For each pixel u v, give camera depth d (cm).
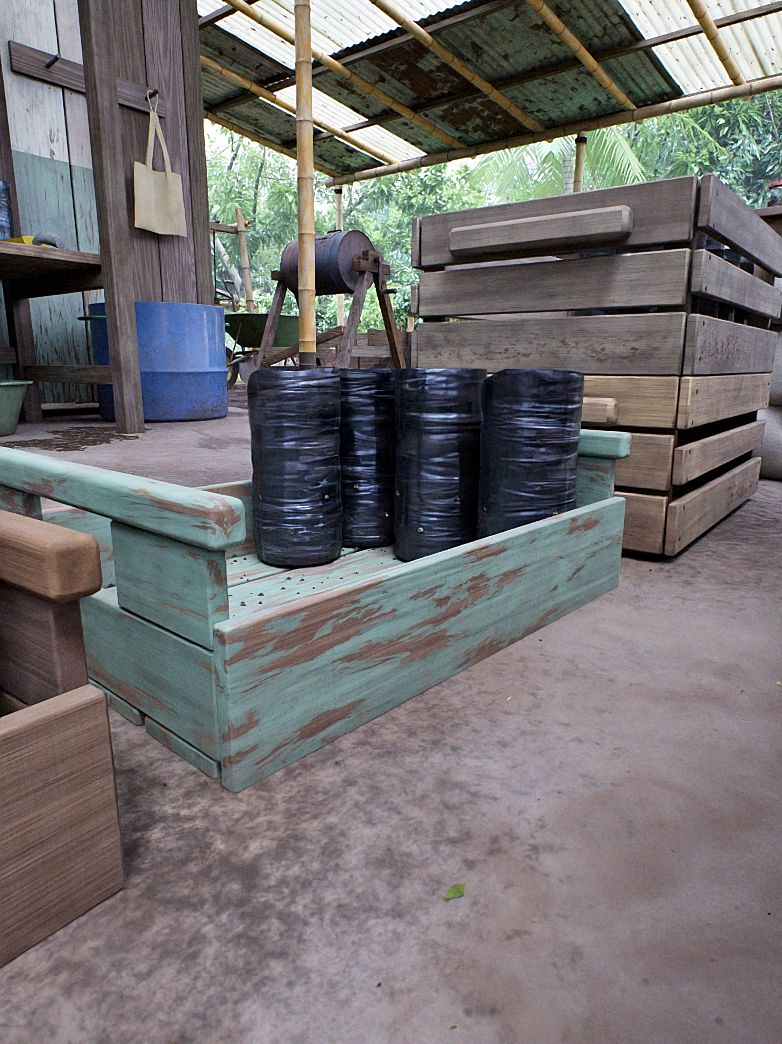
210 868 27.3
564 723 38.7
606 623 53.8
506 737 37.3
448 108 649.2
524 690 42.7
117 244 187.2
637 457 68.7
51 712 23.2
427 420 61.4
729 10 476.0
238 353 530.5
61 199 248.0
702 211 61.6
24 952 23.6
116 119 181.9
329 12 510.0
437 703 41.0
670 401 65.8
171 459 145.5
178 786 32.8
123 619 37.0
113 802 25.5
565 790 32.6
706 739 37.1
